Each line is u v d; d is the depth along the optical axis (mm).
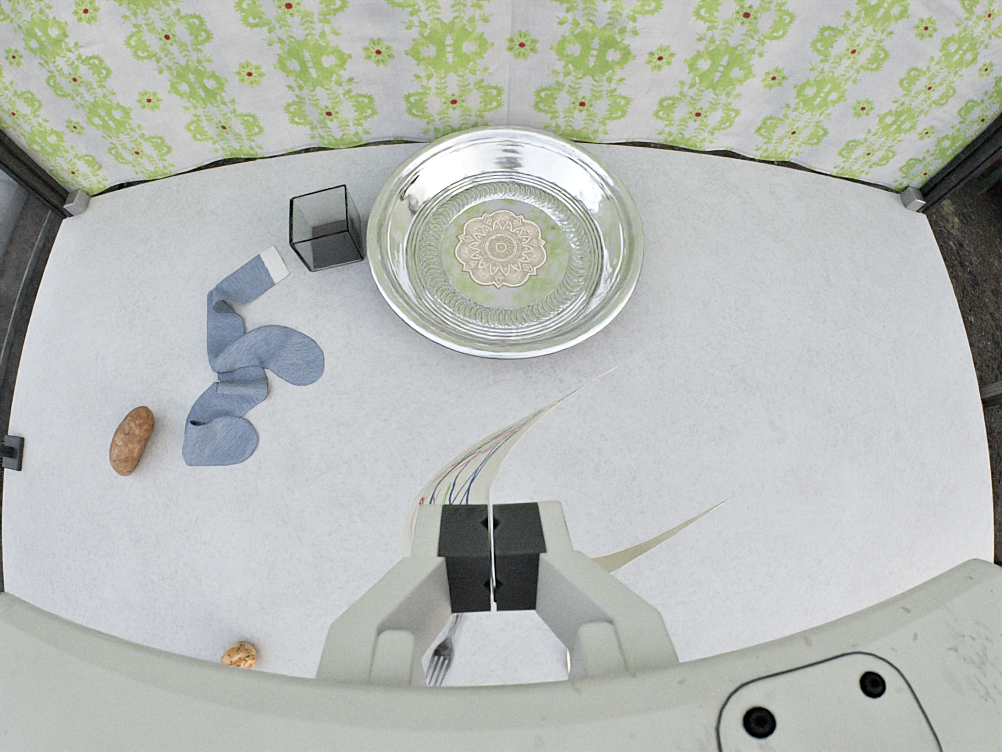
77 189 598
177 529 470
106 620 424
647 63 488
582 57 488
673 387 534
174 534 468
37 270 771
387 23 429
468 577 78
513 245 584
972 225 1690
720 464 508
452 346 474
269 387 525
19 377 518
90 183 593
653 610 60
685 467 507
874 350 555
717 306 566
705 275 579
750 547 479
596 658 53
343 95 533
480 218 595
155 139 539
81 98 408
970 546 462
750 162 646
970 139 455
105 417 507
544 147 569
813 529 483
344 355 539
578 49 477
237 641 435
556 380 534
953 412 528
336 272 571
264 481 493
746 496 496
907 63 376
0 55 263
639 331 554
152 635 426
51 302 558
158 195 615
